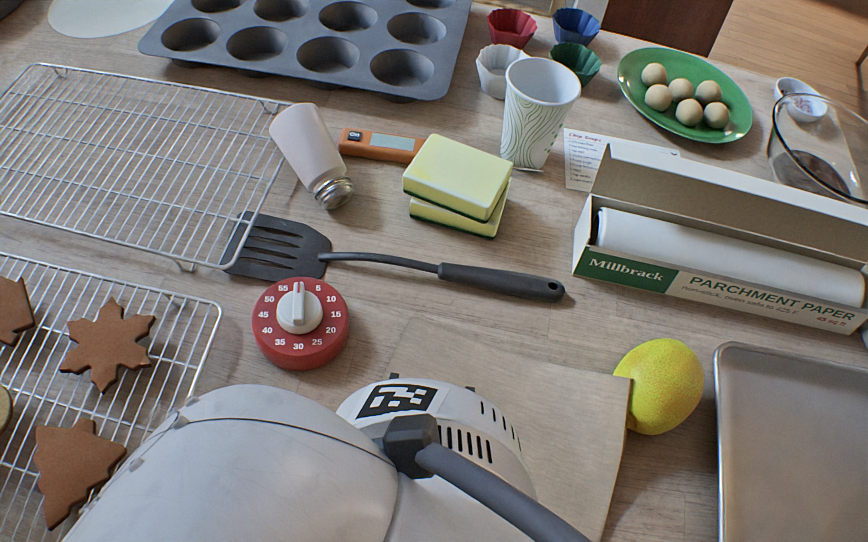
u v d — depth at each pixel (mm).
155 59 789
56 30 817
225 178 678
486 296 621
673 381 505
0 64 766
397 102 770
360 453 130
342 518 113
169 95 749
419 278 626
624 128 793
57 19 833
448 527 135
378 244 645
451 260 643
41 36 807
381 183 694
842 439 560
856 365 615
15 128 672
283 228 637
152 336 559
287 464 114
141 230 626
